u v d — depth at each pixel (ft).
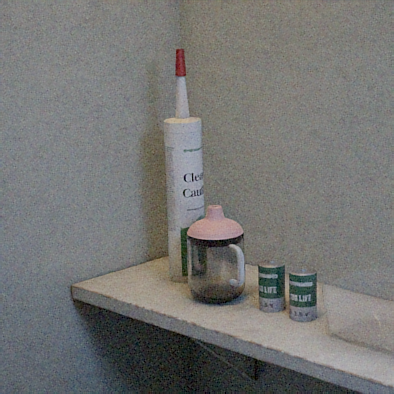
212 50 5.230
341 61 4.711
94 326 5.254
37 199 4.928
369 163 4.704
